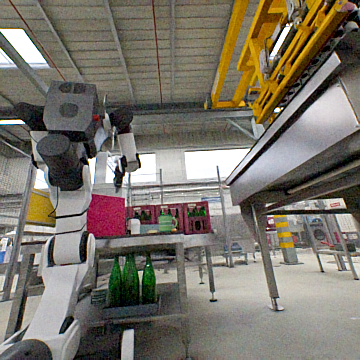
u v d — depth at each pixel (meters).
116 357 0.760
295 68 1.138
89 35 4.764
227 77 6.283
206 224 2.127
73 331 0.651
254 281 2.545
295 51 1.174
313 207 8.215
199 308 1.709
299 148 0.876
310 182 1.597
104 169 4.805
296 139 0.892
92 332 1.410
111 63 5.531
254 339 1.139
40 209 3.608
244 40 5.130
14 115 6.876
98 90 6.451
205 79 6.345
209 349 1.071
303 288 2.072
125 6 4.224
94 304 1.284
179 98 7.115
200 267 2.720
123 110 1.041
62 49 5.051
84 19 4.413
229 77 6.288
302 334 1.162
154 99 7.068
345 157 1.195
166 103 7.089
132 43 4.989
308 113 0.806
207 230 2.103
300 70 1.149
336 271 2.801
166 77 6.154
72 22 4.446
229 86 6.714
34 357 0.490
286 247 3.779
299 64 1.108
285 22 1.330
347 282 2.206
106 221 1.290
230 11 4.450
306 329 1.217
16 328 0.991
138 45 5.086
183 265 1.096
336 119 0.677
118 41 4.811
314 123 0.777
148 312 1.044
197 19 4.559
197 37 4.997
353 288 1.980
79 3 4.150
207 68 5.936
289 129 0.939
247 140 9.259
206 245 2.017
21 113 0.946
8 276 2.788
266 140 1.110
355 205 1.942
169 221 1.251
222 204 4.308
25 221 3.121
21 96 6.418
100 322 0.997
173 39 4.861
